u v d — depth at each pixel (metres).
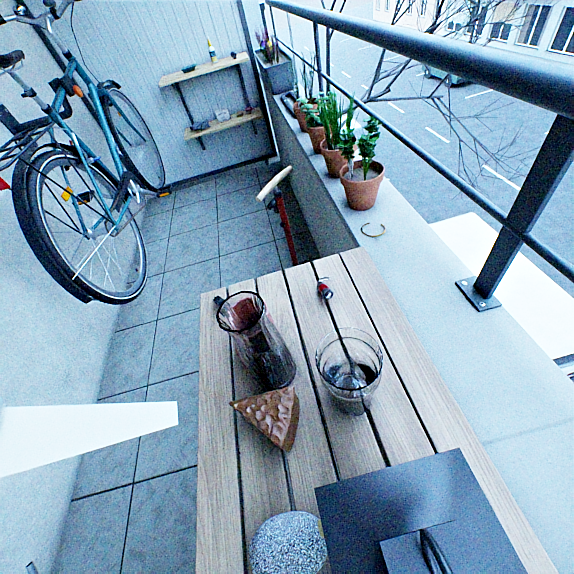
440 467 0.226
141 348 1.544
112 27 1.793
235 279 1.749
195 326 1.570
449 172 0.556
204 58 1.995
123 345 1.583
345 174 0.799
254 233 2.012
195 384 1.342
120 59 1.911
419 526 0.186
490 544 0.187
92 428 0.120
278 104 1.549
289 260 1.764
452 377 0.476
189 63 2.000
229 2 1.819
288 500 0.394
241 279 1.738
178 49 1.931
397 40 0.572
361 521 0.201
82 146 1.296
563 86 0.307
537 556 0.316
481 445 0.390
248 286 0.674
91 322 1.501
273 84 1.618
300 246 1.828
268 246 1.891
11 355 1.057
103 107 1.595
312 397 0.477
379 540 0.185
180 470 1.116
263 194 1.139
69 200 1.600
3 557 0.867
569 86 0.302
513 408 0.431
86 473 1.177
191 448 1.159
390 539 0.176
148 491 1.090
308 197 1.501
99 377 1.447
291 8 1.283
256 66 2.081
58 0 1.667
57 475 1.098
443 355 0.502
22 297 1.163
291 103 1.518
